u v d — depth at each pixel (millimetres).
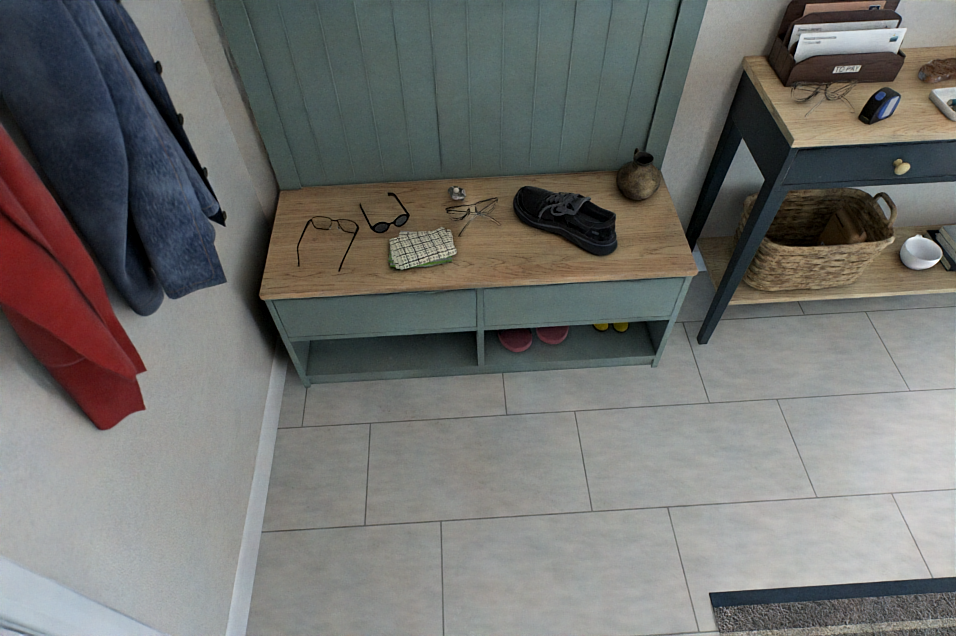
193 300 1332
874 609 1479
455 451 1760
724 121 1682
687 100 1623
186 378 1277
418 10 1384
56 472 862
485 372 1908
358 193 1741
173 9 1315
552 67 1512
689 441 1763
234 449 1515
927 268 1894
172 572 1173
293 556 1591
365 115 1590
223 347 1482
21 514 790
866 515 1622
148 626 1051
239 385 1573
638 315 1696
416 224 1659
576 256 1574
